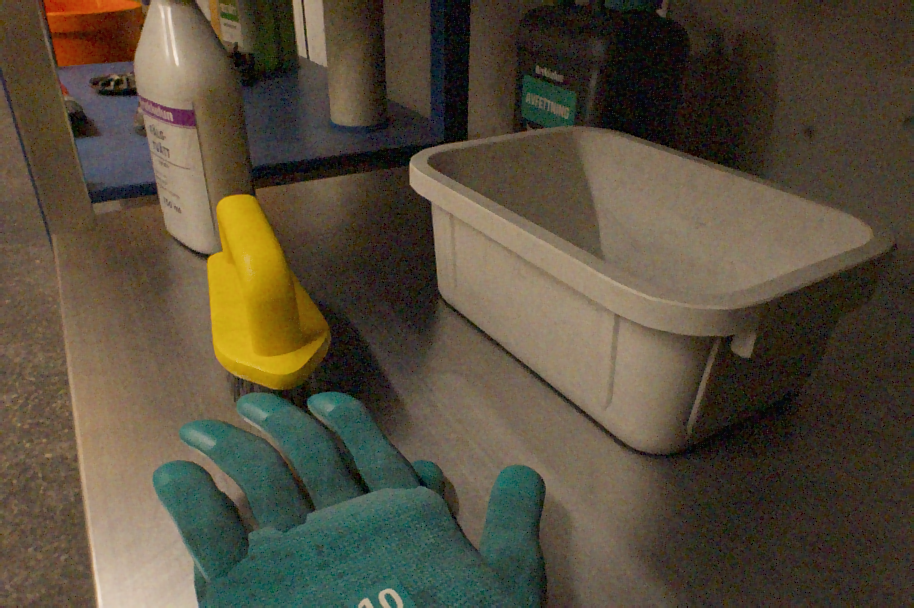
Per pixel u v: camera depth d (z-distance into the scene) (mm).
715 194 440
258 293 345
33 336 801
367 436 315
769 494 324
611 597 272
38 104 527
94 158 736
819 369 416
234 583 232
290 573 237
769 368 350
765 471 337
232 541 245
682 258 468
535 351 393
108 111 913
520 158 500
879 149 531
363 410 328
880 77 518
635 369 322
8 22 496
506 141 488
